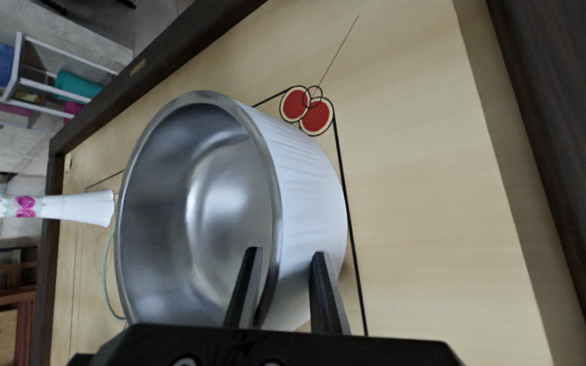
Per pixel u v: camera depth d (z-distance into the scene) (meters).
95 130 0.461
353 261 0.172
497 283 0.129
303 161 0.146
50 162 0.550
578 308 0.113
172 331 0.069
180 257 0.238
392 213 0.161
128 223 0.212
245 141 0.221
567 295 0.115
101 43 1.858
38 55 1.792
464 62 0.147
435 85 0.154
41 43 1.663
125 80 0.370
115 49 1.933
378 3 0.181
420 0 0.165
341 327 0.088
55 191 0.533
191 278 0.231
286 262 0.116
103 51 1.858
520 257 0.125
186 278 0.230
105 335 0.363
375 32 0.180
